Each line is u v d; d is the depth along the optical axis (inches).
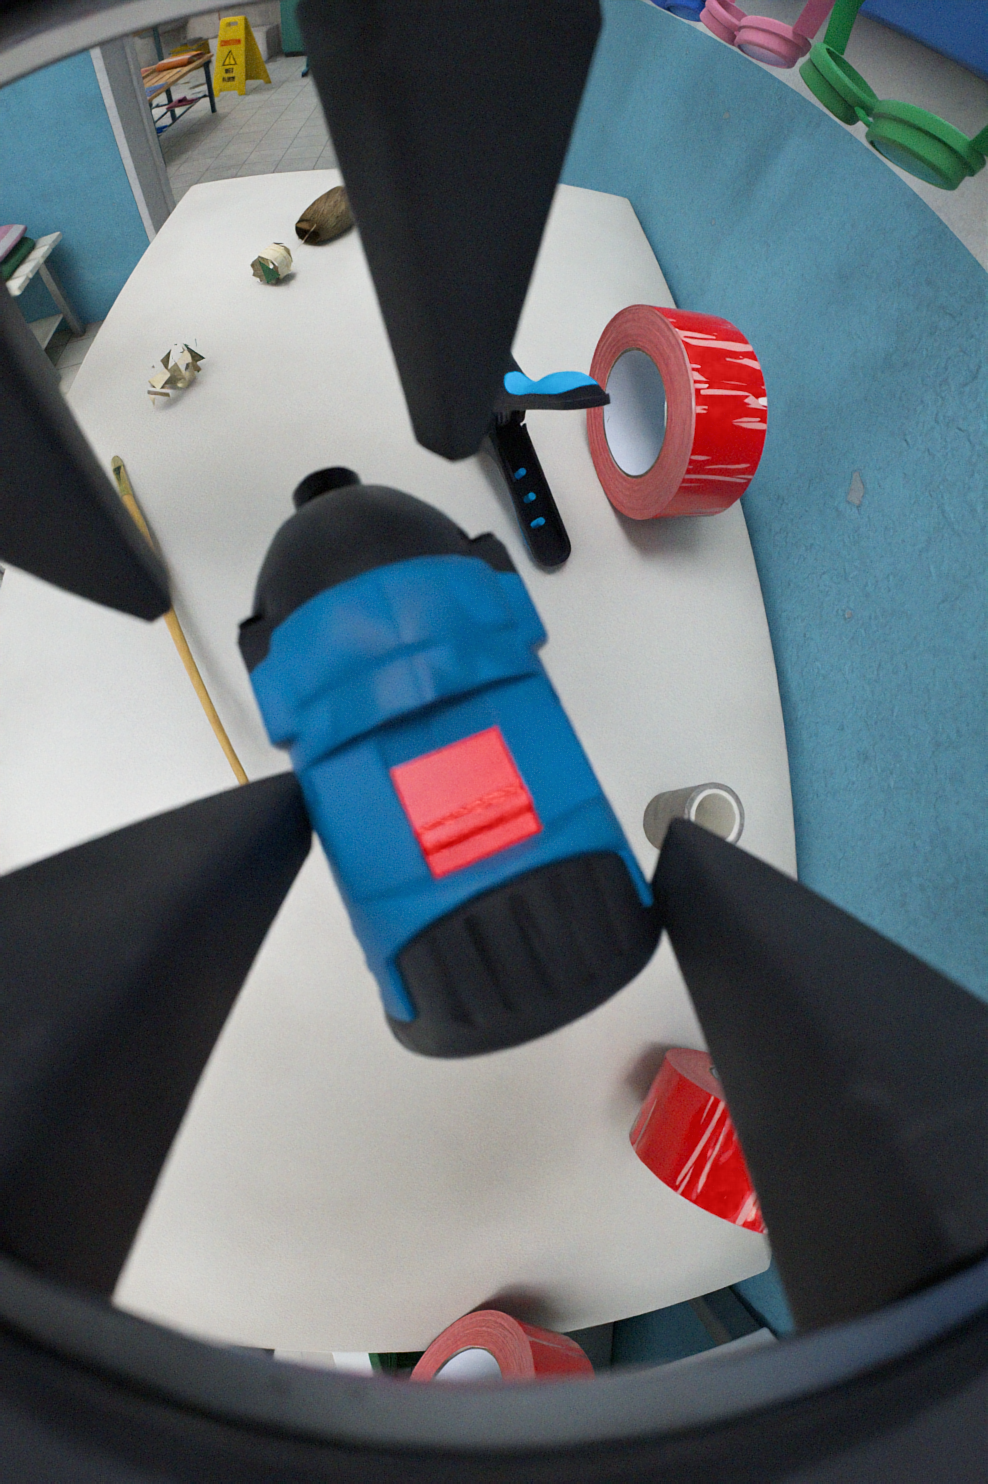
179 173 54.63
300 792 3.39
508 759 3.27
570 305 14.33
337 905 10.44
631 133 15.21
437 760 3.20
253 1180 9.03
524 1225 9.76
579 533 12.67
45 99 14.78
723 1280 10.06
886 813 9.61
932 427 7.15
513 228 2.04
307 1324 8.34
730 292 12.41
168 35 53.32
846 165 6.26
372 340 12.85
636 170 15.88
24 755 9.66
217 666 10.78
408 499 3.72
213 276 12.57
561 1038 10.69
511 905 2.91
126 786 10.05
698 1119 7.44
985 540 6.60
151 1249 8.08
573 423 13.30
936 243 5.29
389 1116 9.84
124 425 11.27
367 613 3.06
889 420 8.18
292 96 64.99
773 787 12.43
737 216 10.80
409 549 3.39
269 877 2.89
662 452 9.93
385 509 3.50
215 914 2.17
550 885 2.95
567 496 12.81
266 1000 9.87
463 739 3.32
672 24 8.69
